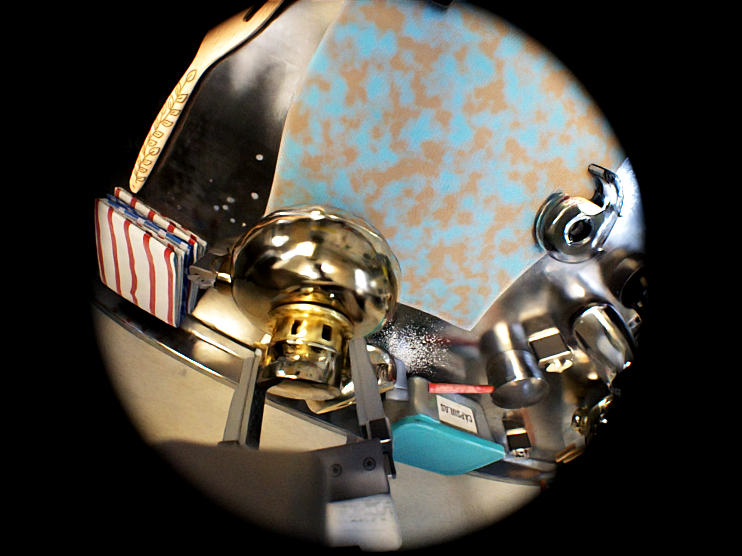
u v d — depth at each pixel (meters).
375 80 0.198
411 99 0.202
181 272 0.299
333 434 0.425
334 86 0.203
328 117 0.218
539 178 0.221
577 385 0.375
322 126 0.223
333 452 0.090
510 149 0.212
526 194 0.230
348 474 0.084
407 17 0.169
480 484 0.479
